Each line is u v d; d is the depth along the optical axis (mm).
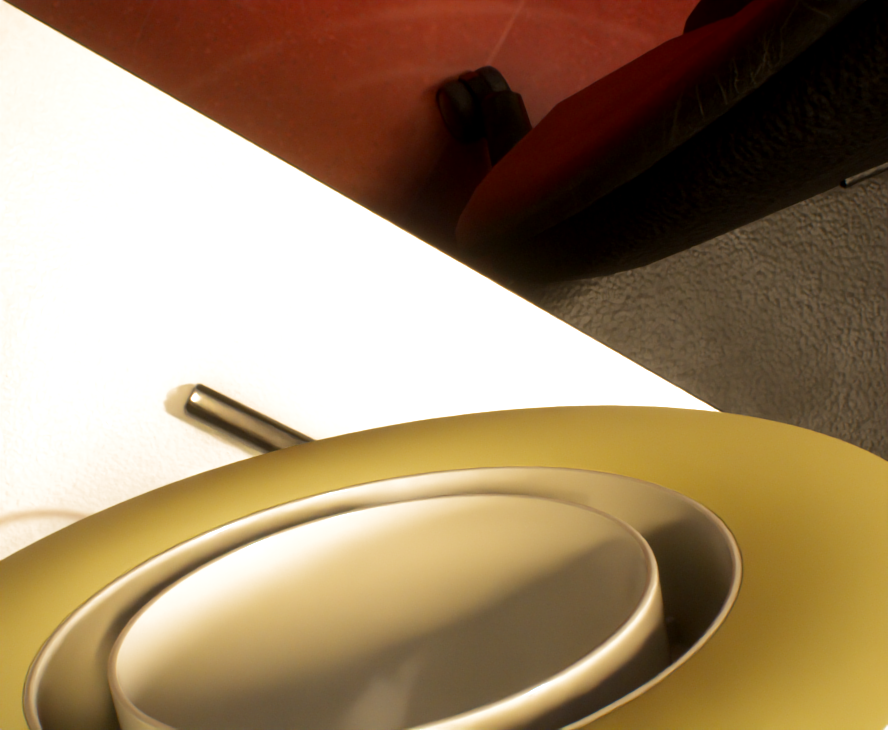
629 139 439
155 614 86
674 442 95
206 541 94
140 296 348
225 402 345
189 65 1246
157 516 99
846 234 716
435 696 97
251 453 353
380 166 1276
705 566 86
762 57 400
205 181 351
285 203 355
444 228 1286
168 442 349
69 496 344
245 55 1255
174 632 88
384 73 1278
